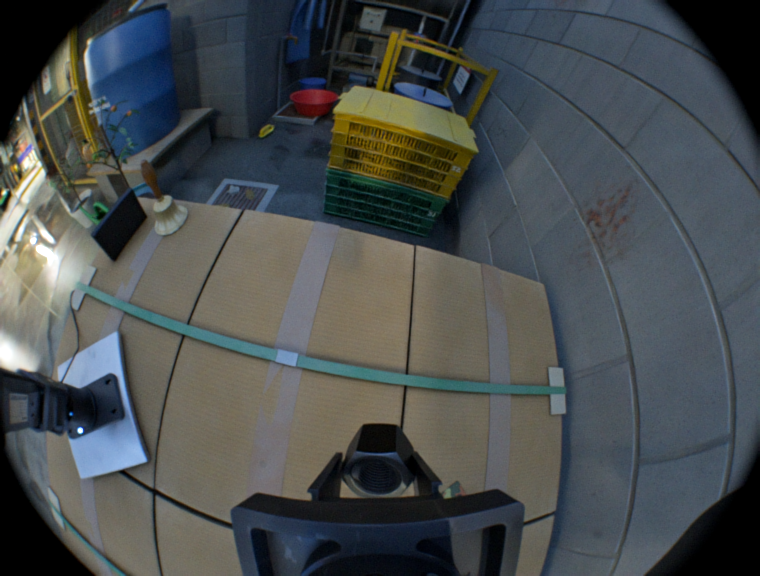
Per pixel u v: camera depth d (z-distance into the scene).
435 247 1.400
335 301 0.395
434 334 0.410
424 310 0.426
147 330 0.287
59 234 0.728
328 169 1.053
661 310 0.244
